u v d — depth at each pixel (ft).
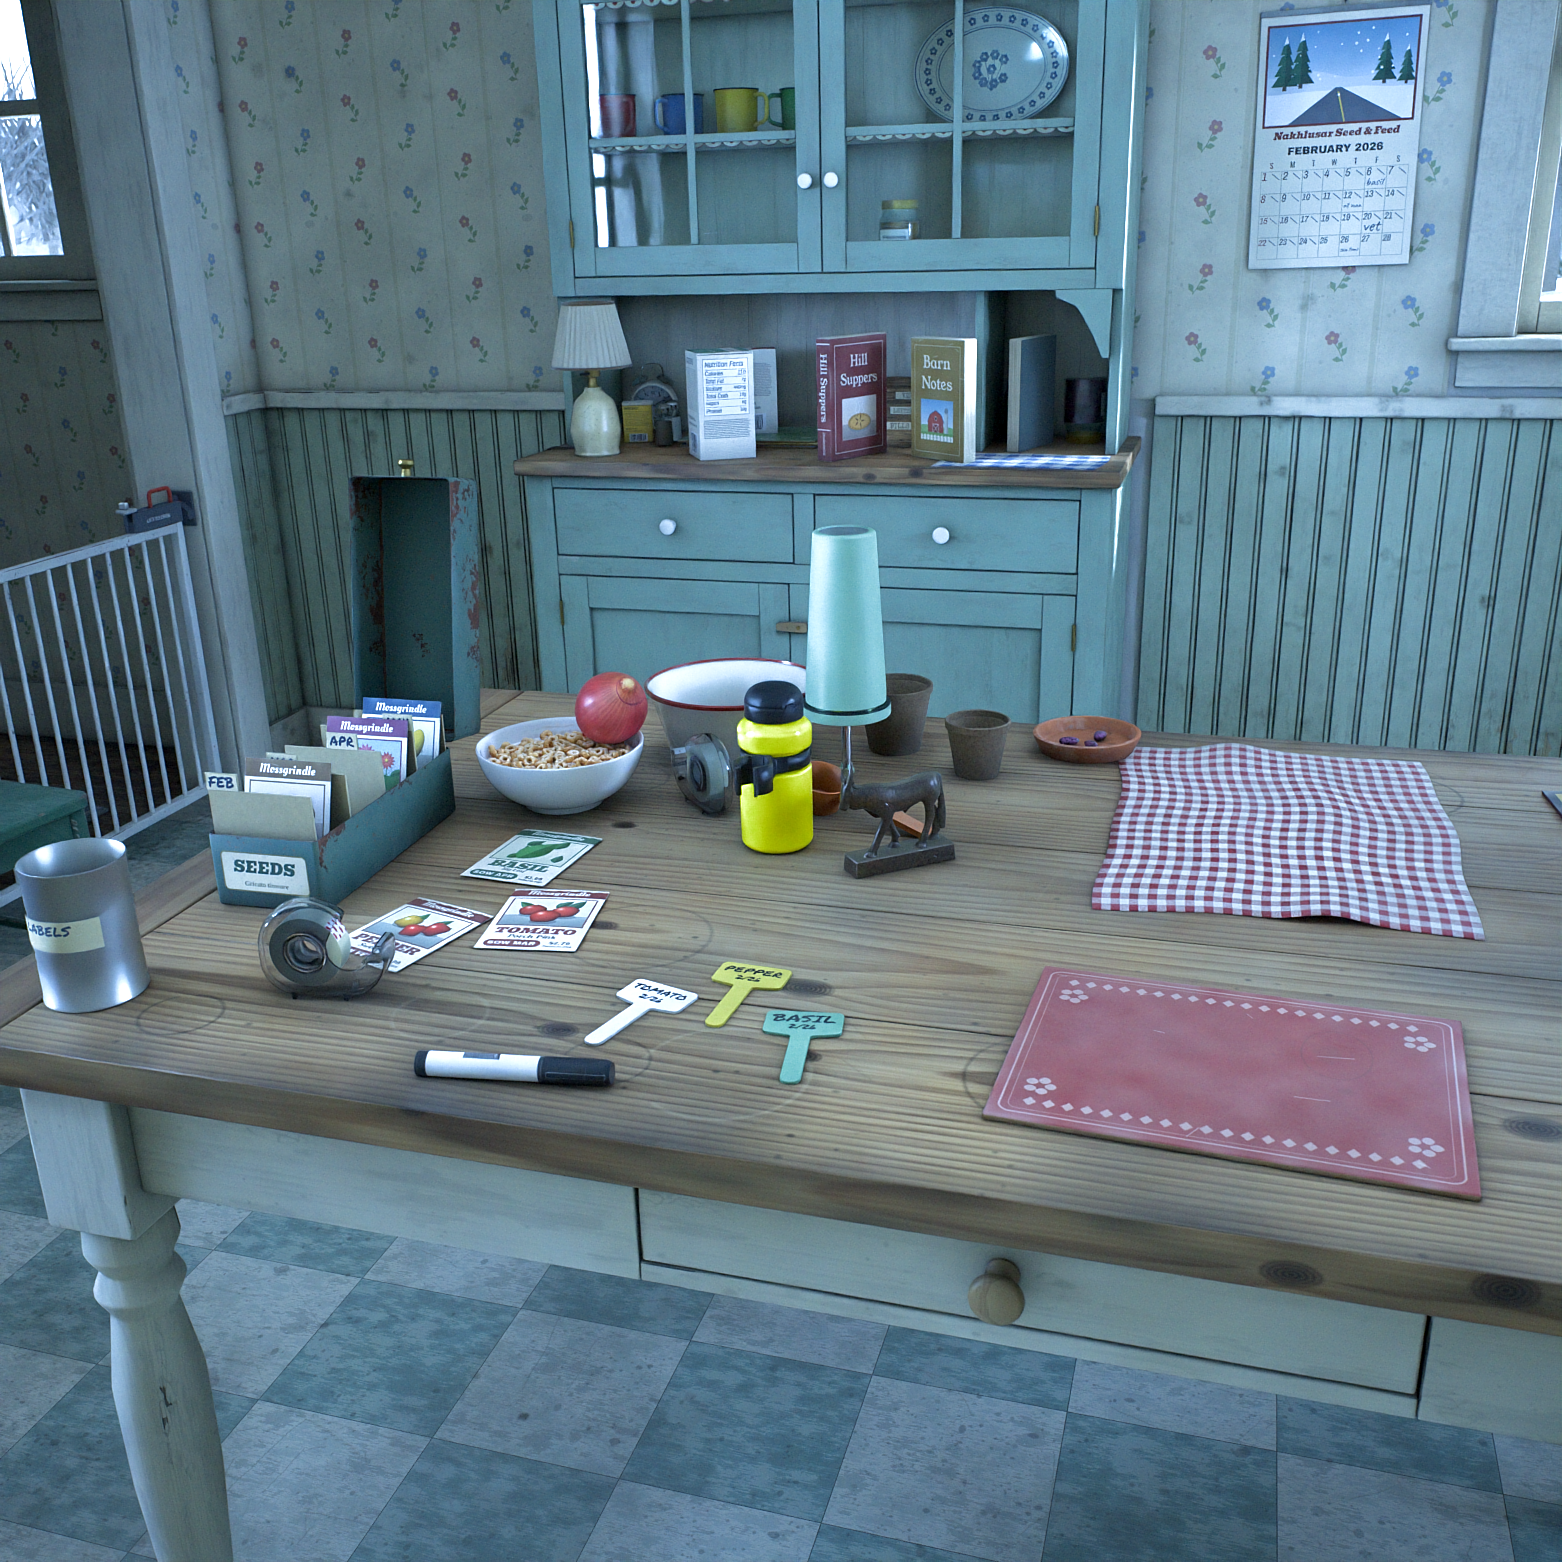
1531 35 8.925
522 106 10.826
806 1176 3.039
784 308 10.657
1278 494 10.200
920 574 9.495
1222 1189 2.934
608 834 4.735
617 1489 5.460
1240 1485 5.404
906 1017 3.600
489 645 12.326
